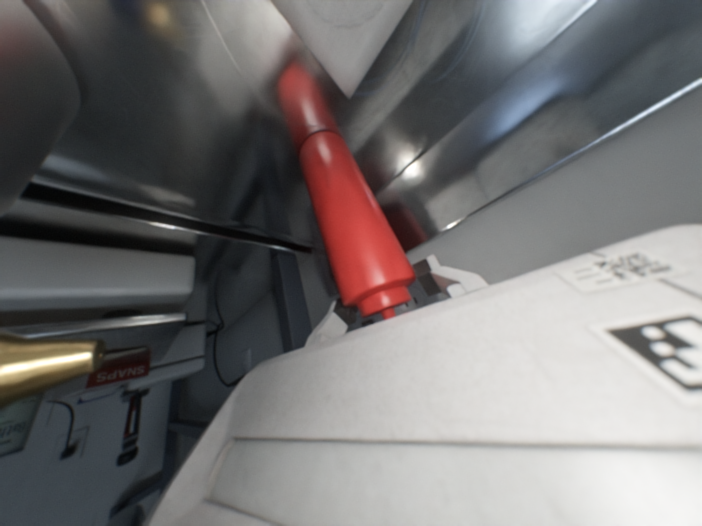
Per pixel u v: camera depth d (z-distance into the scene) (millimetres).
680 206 107
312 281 345
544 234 144
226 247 244
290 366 87
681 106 111
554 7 127
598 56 127
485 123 168
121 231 173
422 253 208
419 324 59
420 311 64
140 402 710
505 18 124
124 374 262
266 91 118
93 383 232
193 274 215
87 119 104
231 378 569
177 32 88
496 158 159
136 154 125
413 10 107
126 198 147
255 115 127
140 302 186
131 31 84
